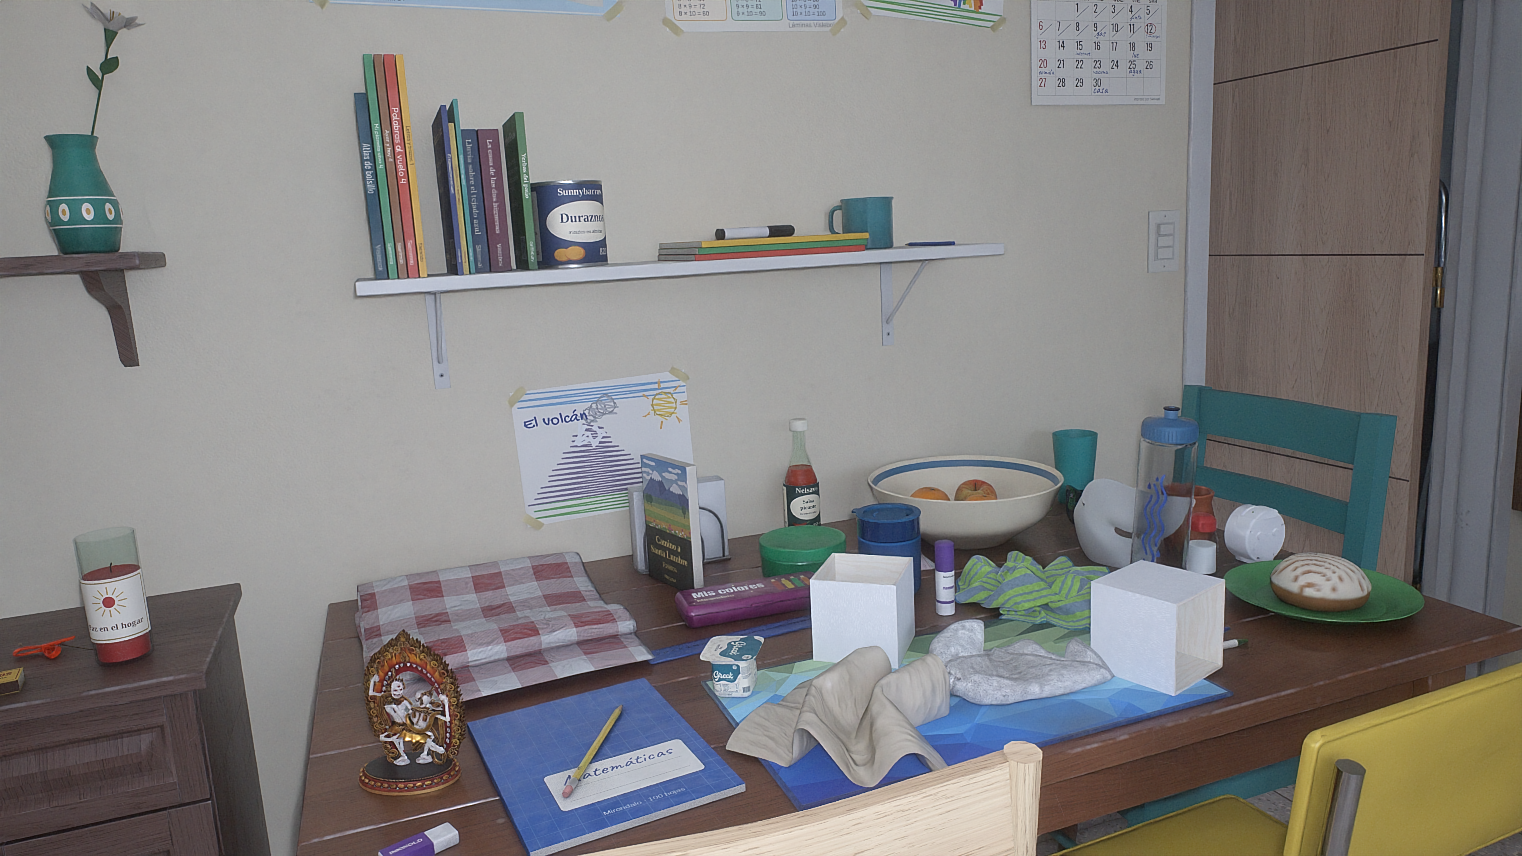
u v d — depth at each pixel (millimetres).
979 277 1810
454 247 1285
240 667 1446
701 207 1605
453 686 964
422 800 932
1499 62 2289
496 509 1559
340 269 1428
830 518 1774
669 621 1339
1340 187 2631
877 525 1345
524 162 1352
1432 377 2774
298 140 1385
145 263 1222
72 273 1314
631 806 888
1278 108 2773
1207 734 1022
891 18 1674
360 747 1043
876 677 1039
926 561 1523
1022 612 1278
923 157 1734
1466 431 2453
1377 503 1516
